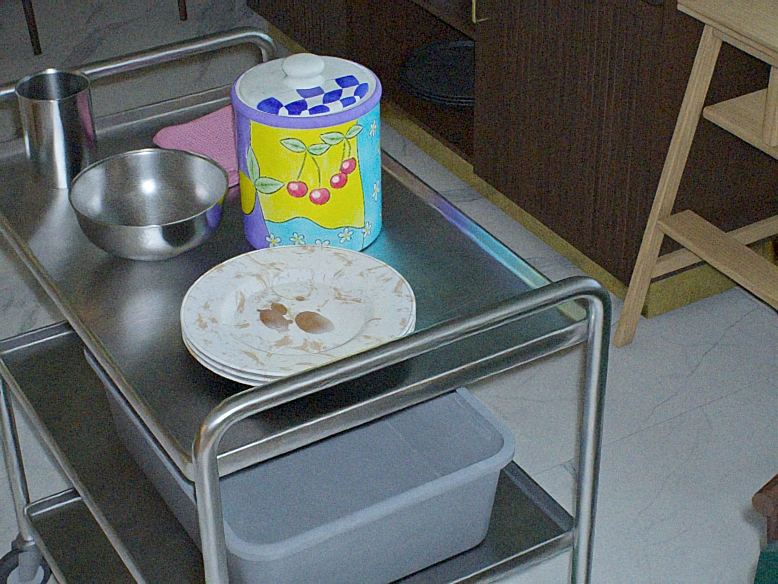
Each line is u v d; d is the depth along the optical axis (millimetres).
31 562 2532
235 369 1667
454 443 1998
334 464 2072
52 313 3303
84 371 2269
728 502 2759
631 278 3086
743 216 3239
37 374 2264
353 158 1852
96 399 2211
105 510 2007
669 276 3205
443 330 1610
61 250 1943
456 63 4004
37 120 2022
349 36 3974
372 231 1937
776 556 1485
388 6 3980
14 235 1934
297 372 1550
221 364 1675
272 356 1681
